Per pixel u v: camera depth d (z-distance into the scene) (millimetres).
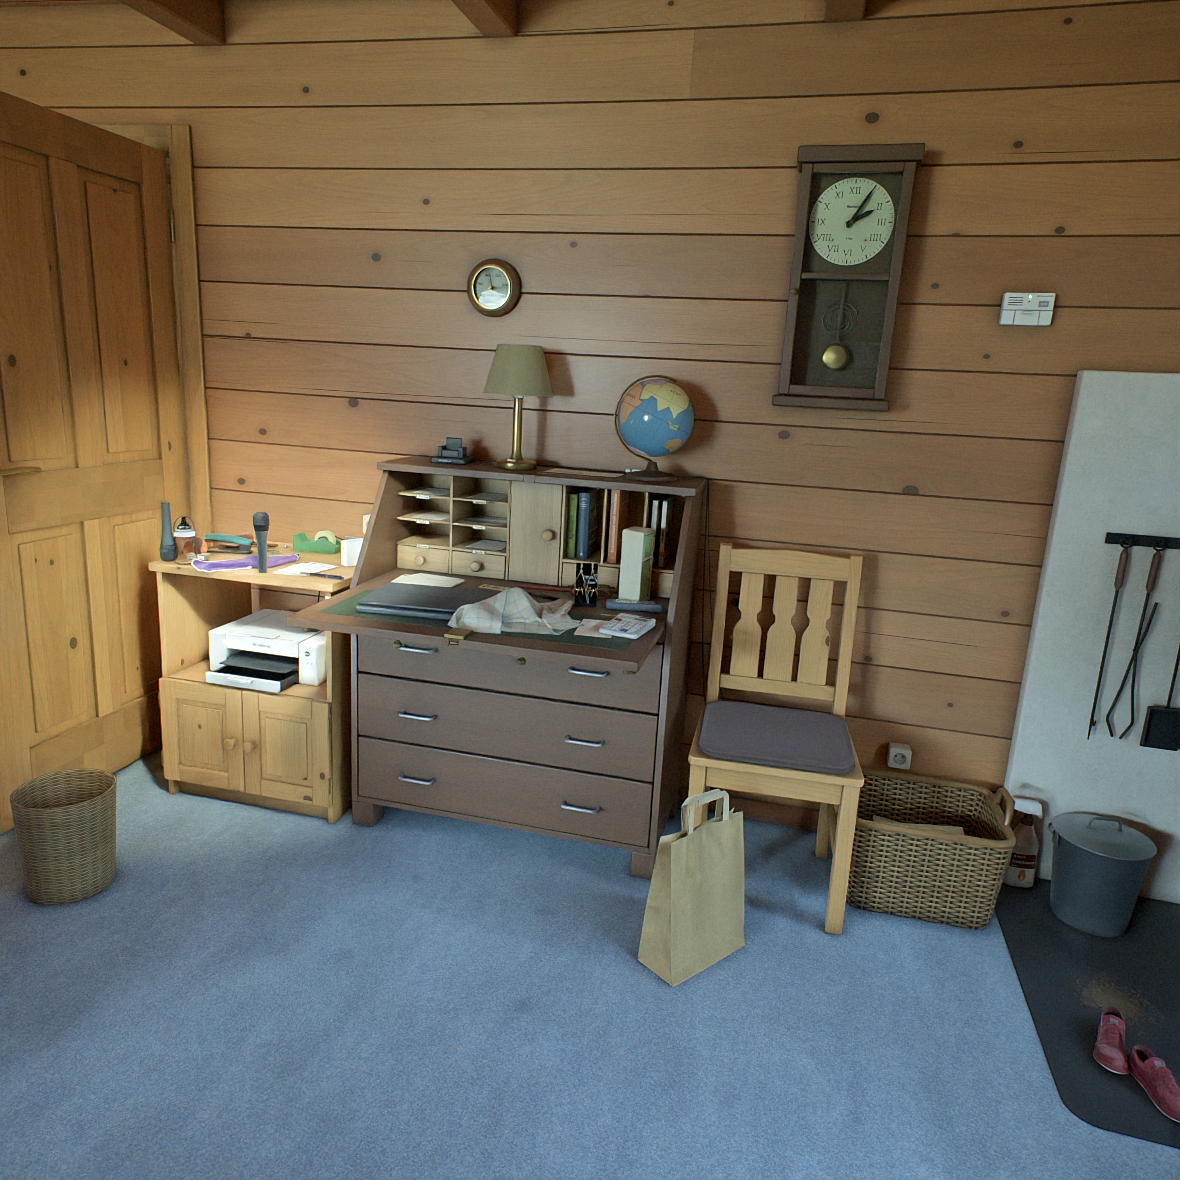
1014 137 2280
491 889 2389
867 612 2621
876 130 2354
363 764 2634
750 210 2472
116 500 2805
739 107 2426
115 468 2787
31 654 2568
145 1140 1597
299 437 2978
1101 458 2328
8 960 2039
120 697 2931
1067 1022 2013
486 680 2471
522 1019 1922
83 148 2559
